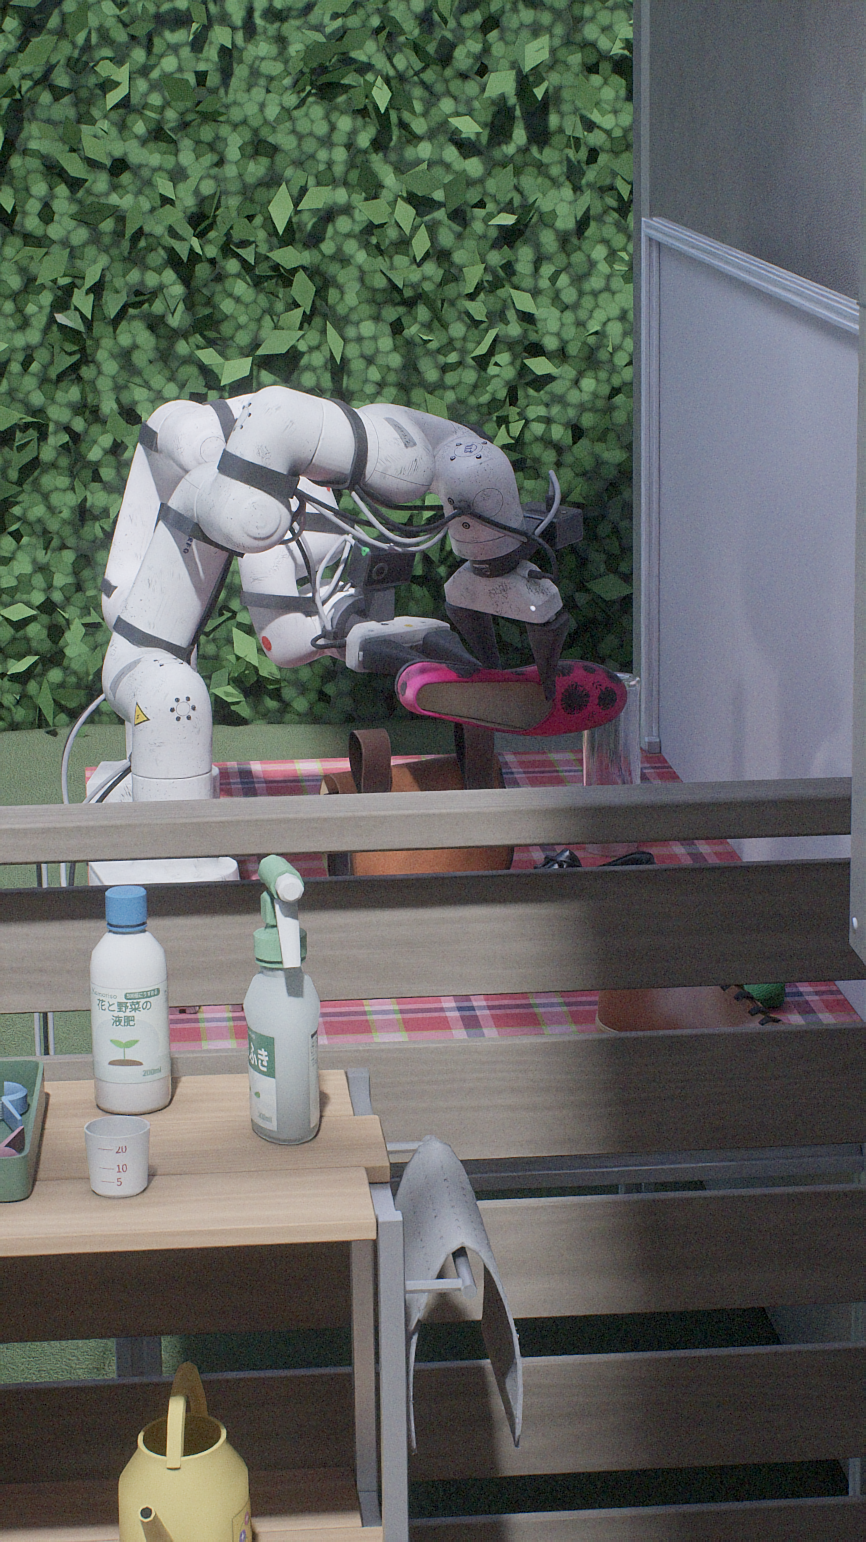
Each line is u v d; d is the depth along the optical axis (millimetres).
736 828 2586
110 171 7491
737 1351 2737
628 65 7583
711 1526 2766
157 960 2465
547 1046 2660
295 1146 2412
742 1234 2711
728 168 4375
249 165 7512
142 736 3344
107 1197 2318
